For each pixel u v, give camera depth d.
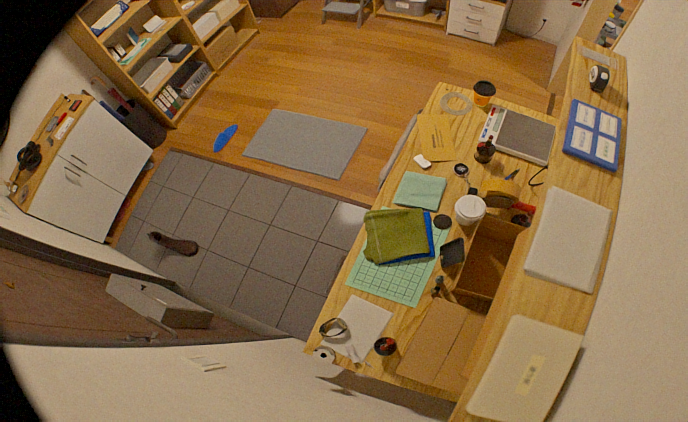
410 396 1.324
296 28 2.569
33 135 1.218
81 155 1.463
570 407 0.512
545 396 0.539
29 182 1.188
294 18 2.618
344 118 2.270
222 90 2.376
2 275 0.519
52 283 0.774
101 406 0.315
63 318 0.608
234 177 2.158
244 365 0.923
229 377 0.754
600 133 0.709
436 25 2.516
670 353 0.341
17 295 0.507
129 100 1.836
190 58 2.169
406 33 2.521
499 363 0.558
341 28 2.550
